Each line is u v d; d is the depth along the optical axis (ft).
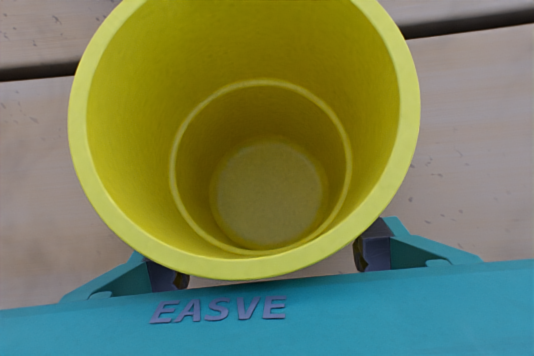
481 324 0.242
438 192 0.636
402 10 0.712
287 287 0.296
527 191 0.626
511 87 0.665
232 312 0.277
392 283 0.287
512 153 0.641
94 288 0.377
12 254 0.671
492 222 0.620
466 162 0.643
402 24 0.714
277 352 0.239
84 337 0.272
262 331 0.256
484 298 0.263
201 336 0.259
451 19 0.711
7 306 0.652
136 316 0.286
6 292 0.658
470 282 0.279
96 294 0.366
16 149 0.713
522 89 0.662
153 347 0.255
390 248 0.415
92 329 0.279
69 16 0.765
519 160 0.637
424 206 0.633
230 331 0.260
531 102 0.656
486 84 0.669
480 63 0.678
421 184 0.641
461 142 0.651
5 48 0.761
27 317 0.301
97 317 0.290
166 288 0.435
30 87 0.738
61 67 0.768
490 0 0.702
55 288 0.653
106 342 0.265
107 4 0.765
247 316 0.269
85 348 0.262
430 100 0.671
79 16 0.764
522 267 0.290
